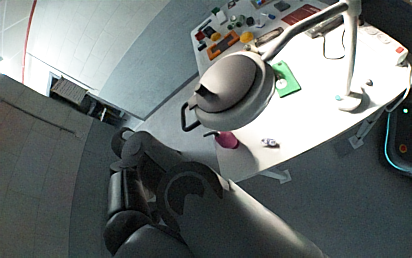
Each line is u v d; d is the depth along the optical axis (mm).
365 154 702
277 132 412
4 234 233
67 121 909
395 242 333
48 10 965
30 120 643
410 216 334
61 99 4779
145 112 2876
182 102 2372
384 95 237
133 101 2579
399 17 622
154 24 1605
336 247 578
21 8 653
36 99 723
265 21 648
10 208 333
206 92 226
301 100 398
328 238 641
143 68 2091
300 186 924
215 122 204
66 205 645
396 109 488
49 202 561
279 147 390
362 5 949
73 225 612
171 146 2088
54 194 613
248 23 694
